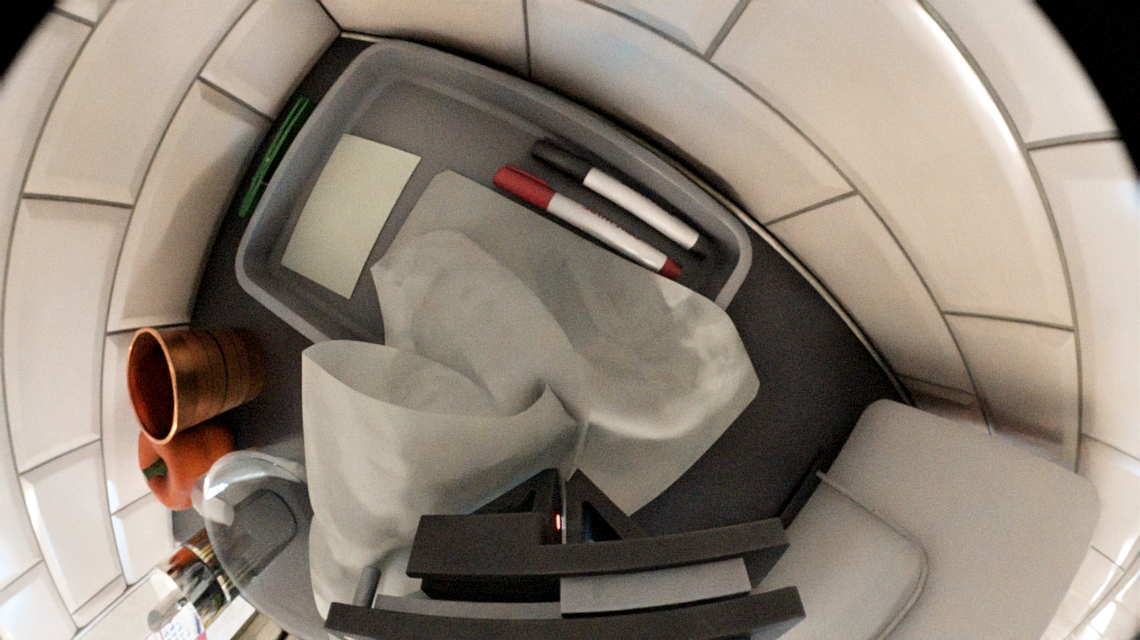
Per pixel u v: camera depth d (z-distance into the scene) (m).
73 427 0.114
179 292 0.195
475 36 0.149
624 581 0.068
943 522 0.129
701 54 0.102
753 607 0.056
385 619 0.064
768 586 0.249
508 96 0.173
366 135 0.195
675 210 0.206
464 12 0.125
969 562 0.098
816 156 0.116
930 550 0.130
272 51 0.126
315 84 0.181
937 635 0.095
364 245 0.215
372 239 0.214
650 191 0.203
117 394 0.159
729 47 0.087
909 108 0.052
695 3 0.072
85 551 0.131
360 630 0.062
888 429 0.206
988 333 0.095
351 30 0.163
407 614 0.065
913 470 0.169
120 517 0.186
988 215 0.053
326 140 0.186
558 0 0.100
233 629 0.667
